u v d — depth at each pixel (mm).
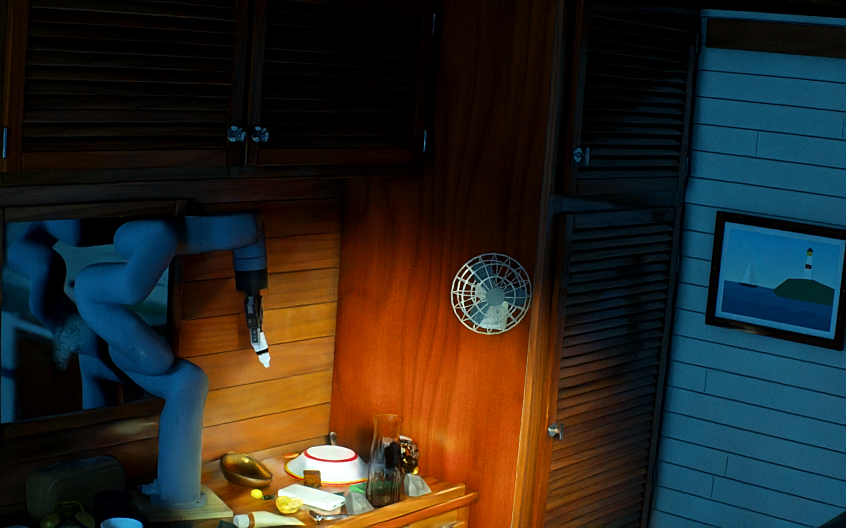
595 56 2967
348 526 2767
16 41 2222
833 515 3186
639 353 3323
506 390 3039
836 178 3128
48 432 2741
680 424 3465
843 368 3151
